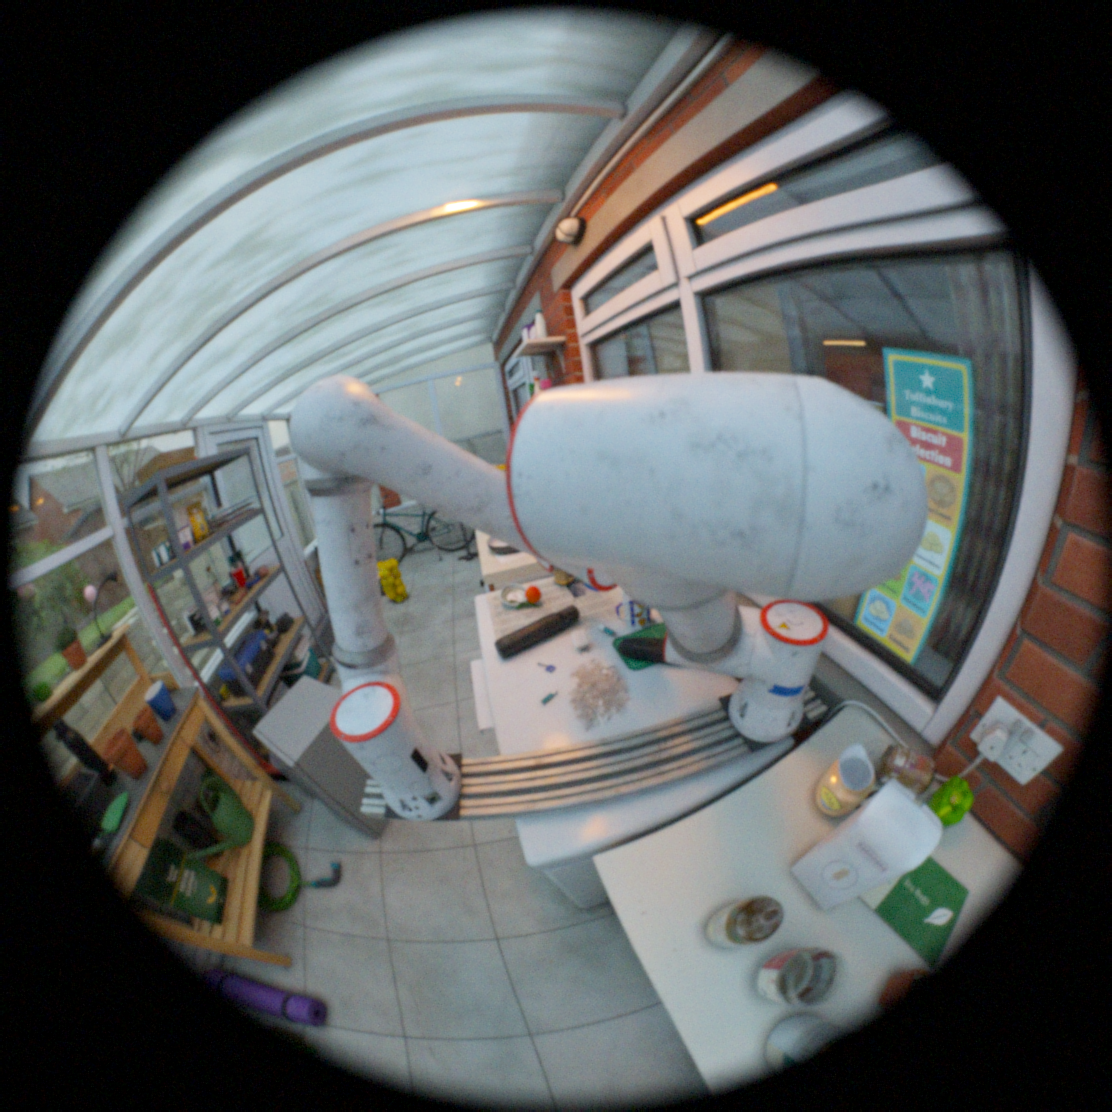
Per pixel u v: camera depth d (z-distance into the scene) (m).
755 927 0.136
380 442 0.282
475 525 0.381
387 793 0.398
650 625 0.879
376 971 0.359
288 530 2.482
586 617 0.955
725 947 0.163
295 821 0.946
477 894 0.795
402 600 2.961
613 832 0.407
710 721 0.543
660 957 0.175
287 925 0.389
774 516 0.111
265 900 0.439
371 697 0.405
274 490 2.283
